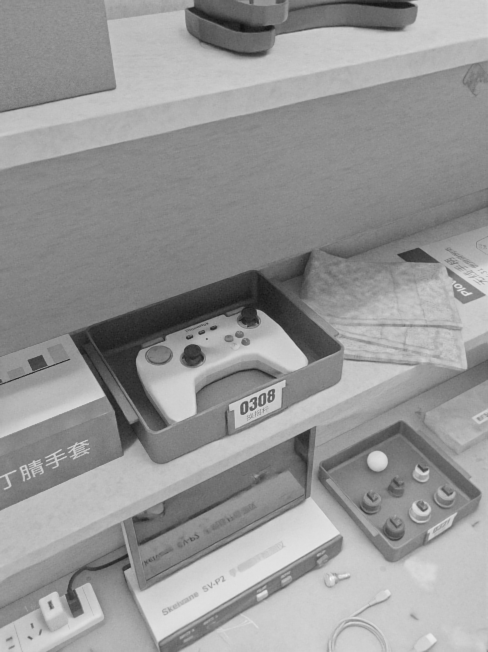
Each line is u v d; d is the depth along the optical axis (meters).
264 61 0.390
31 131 0.303
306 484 0.906
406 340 0.647
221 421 0.543
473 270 0.769
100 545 0.933
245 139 0.676
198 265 0.738
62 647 0.817
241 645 0.819
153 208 0.661
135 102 0.330
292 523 0.914
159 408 0.561
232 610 0.830
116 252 0.667
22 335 0.660
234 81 0.358
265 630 0.835
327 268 0.733
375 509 0.967
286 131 0.700
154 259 0.699
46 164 0.574
